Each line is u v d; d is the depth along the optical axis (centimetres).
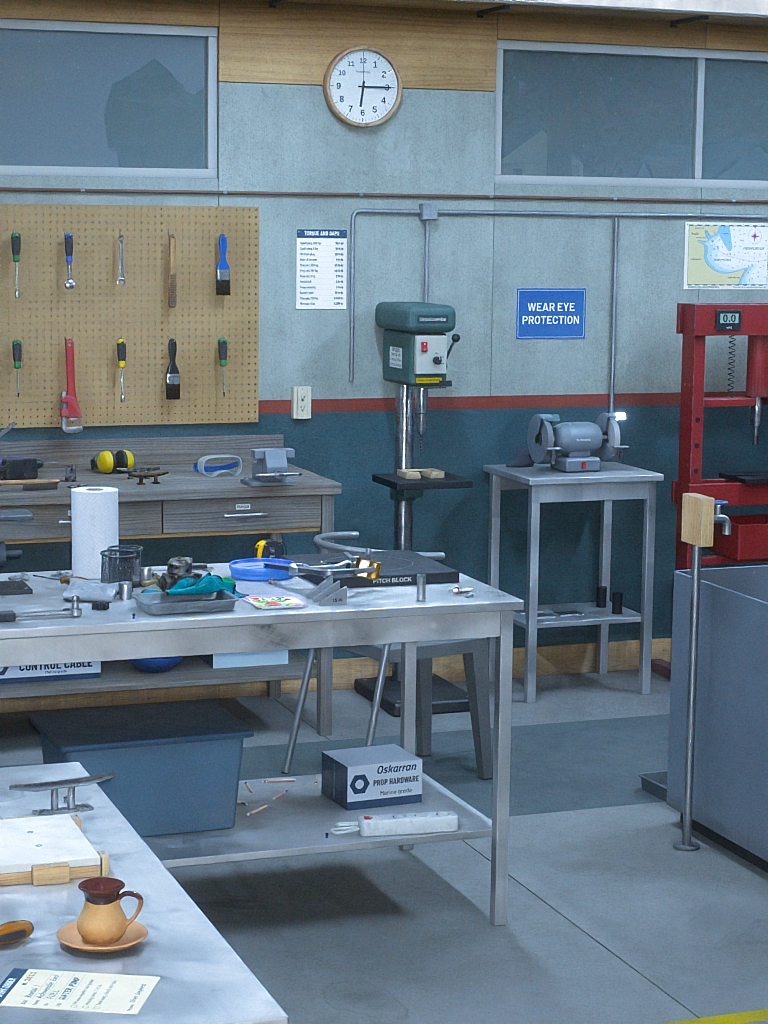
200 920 320.3
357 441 796.5
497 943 525.9
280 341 780.6
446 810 555.3
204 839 526.6
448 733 740.0
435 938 529.0
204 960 303.1
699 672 608.2
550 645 835.9
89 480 721.1
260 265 774.0
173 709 552.6
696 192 831.8
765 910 553.3
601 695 802.1
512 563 825.7
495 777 534.7
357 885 570.3
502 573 824.8
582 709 778.8
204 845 521.6
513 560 825.7
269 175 770.6
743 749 585.4
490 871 584.0
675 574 620.2
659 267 830.6
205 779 530.4
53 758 531.1
